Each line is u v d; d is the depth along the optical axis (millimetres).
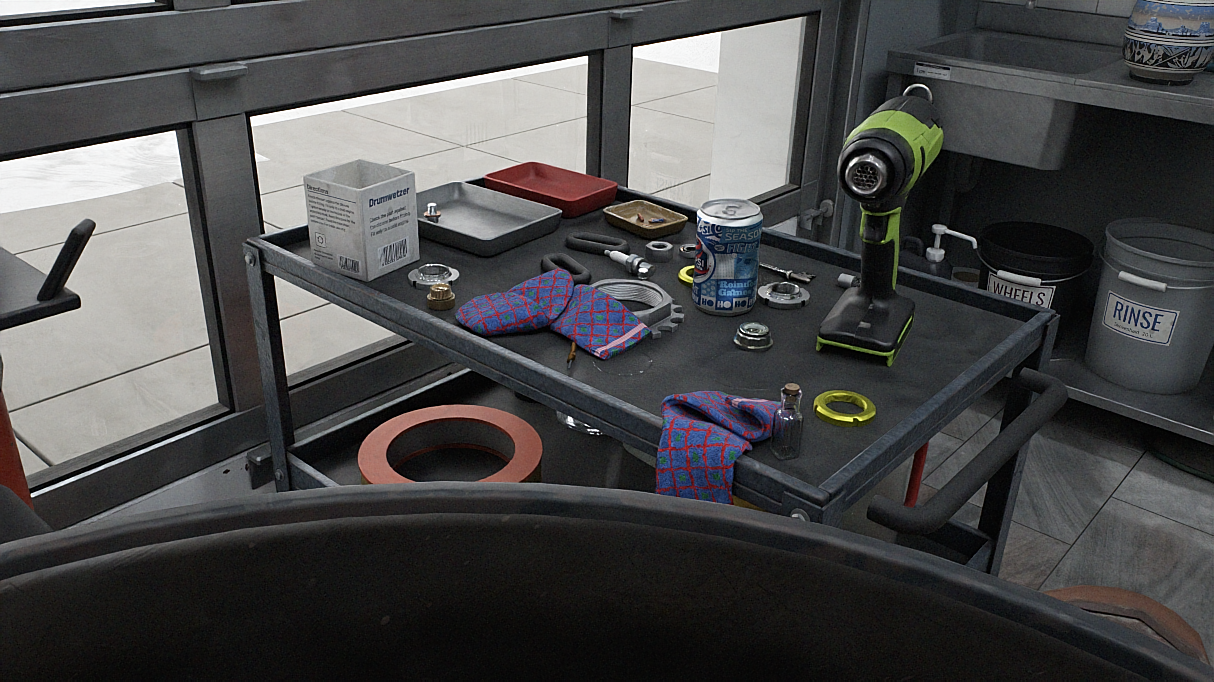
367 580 243
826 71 2293
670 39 1848
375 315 1101
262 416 1421
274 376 1295
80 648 226
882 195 929
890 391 966
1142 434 2557
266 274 1278
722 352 1031
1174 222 2511
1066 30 2658
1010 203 2914
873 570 226
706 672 244
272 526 237
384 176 1216
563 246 1291
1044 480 2386
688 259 1262
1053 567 2096
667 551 239
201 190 1253
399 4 1382
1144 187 2667
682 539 238
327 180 1194
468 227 1331
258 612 239
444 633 249
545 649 250
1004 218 2940
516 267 1223
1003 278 2521
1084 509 2284
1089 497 2328
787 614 234
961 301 1162
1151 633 427
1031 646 210
